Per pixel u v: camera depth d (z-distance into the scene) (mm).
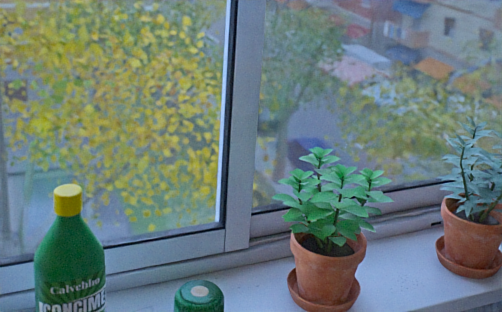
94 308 872
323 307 1018
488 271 1140
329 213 984
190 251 1093
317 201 967
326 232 985
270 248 1154
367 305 1062
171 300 1045
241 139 1062
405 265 1176
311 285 1029
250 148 1074
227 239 1115
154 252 1065
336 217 999
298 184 1026
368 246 1228
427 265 1180
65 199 822
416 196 1297
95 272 857
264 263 1156
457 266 1146
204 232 1094
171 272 1087
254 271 1132
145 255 1060
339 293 1033
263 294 1073
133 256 1052
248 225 1123
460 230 1128
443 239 1233
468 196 1128
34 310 1003
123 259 1047
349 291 1086
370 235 1240
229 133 1052
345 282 1026
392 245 1236
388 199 1033
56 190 834
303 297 1056
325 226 996
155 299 1045
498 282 1144
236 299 1057
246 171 1086
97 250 859
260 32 1014
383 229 1249
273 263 1158
